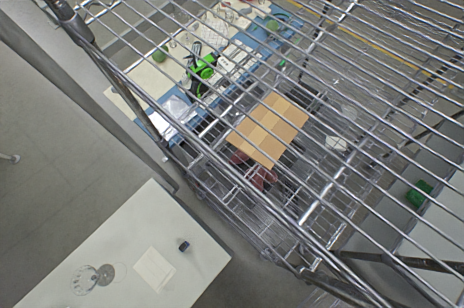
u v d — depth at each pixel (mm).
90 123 2070
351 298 339
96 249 987
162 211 1036
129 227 1016
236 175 254
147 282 933
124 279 941
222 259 956
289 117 777
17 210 1805
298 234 253
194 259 959
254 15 1300
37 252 1687
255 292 1544
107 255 977
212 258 958
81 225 1745
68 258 978
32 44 365
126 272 950
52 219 1769
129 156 1939
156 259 963
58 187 1861
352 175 1814
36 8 2645
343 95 287
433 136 1143
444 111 1992
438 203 236
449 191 704
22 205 1818
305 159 258
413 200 1018
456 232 662
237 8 1325
